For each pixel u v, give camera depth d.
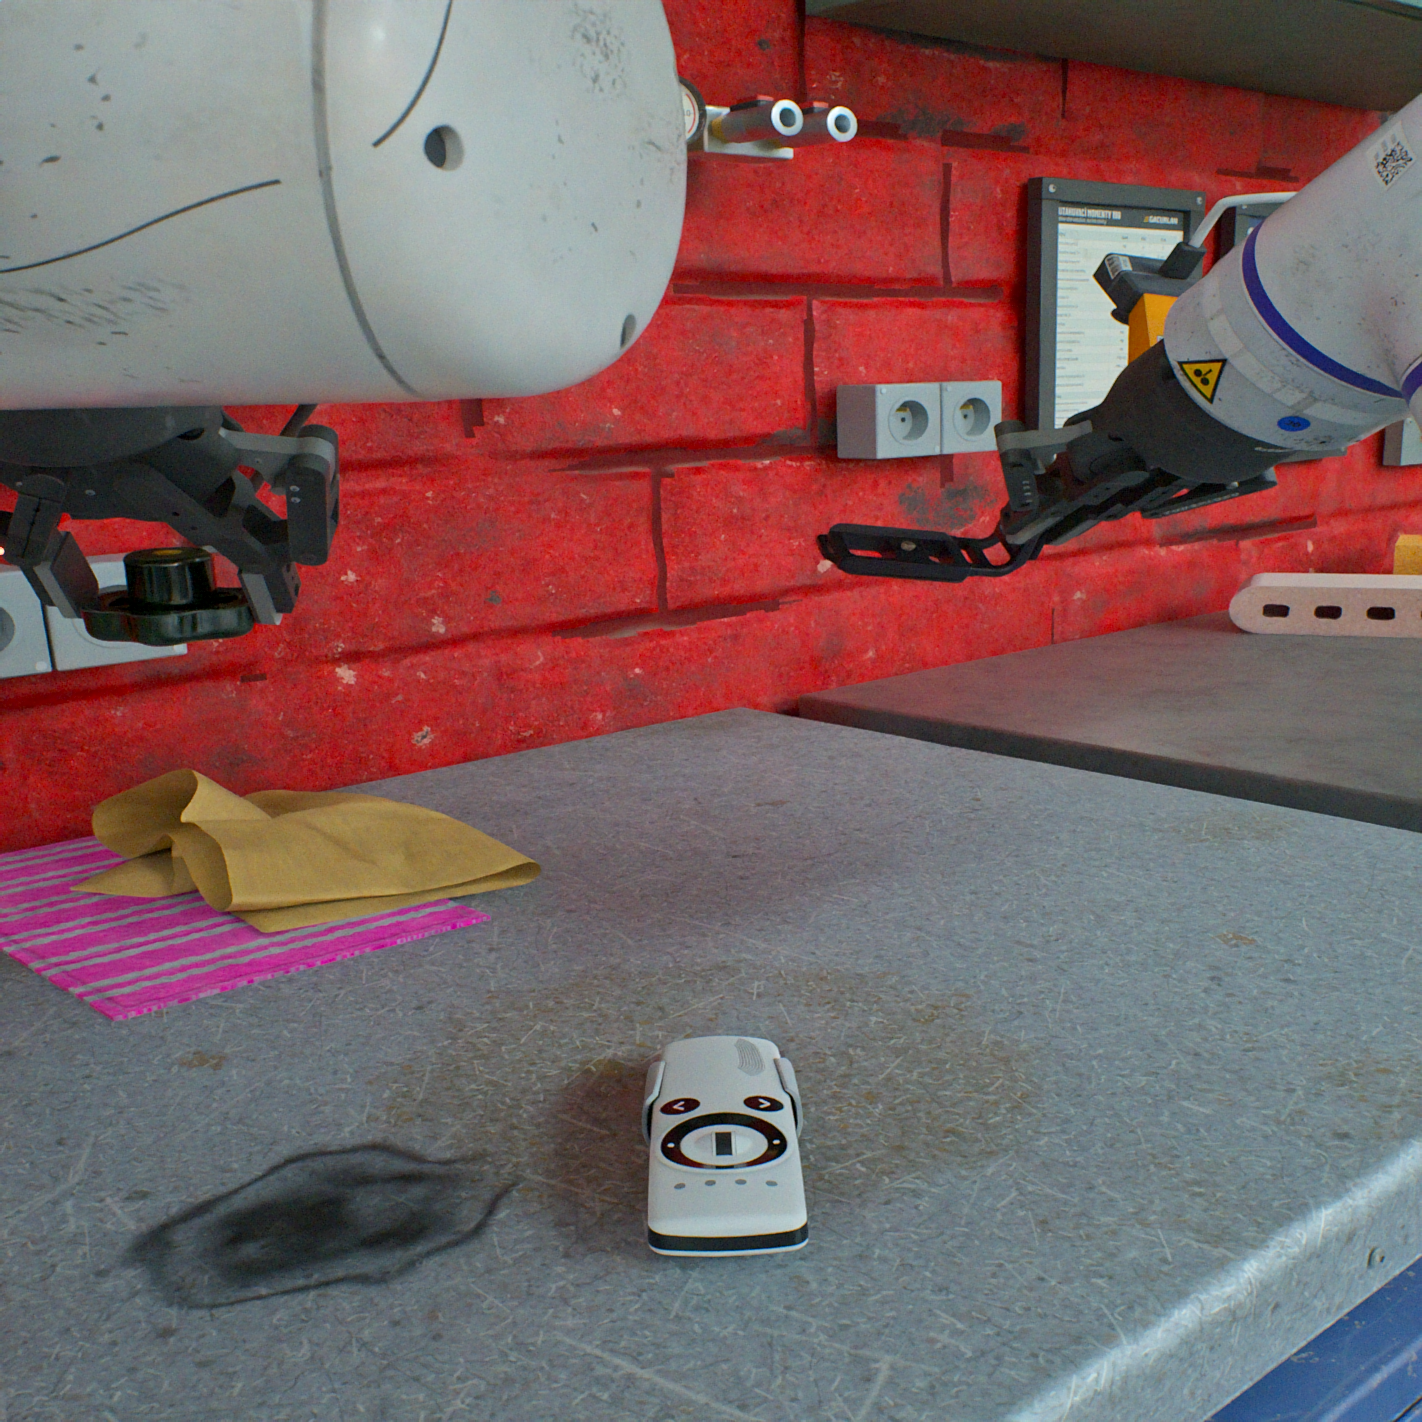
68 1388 0.407
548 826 0.903
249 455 0.502
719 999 0.649
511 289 0.207
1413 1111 0.538
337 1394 0.402
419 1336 0.425
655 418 1.135
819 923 0.736
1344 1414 0.454
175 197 0.189
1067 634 1.514
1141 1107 0.545
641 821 0.910
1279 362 0.543
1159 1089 0.559
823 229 1.205
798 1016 0.631
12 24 0.159
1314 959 0.675
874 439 1.222
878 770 1.010
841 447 1.248
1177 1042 0.597
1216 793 1.004
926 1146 0.522
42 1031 0.632
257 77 0.178
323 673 1.015
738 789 0.973
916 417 1.259
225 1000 0.659
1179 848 0.833
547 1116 0.550
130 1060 0.602
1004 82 1.305
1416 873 0.783
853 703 1.215
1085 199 1.362
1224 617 1.578
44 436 0.451
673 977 0.674
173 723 0.947
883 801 0.939
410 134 0.186
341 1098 0.567
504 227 0.203
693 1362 0.411
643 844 0.866
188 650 0.945
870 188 1.228
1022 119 1.324
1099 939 0.705
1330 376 0.536
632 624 1.180
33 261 0.195
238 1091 0.575
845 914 0.747
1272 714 1.141
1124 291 0.665
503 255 0.203
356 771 1.033
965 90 1.282
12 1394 0.405
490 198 0.199
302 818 0.831
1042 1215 0.478
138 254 0.197
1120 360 1.449
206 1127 0.547
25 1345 0.425
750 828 0.891
